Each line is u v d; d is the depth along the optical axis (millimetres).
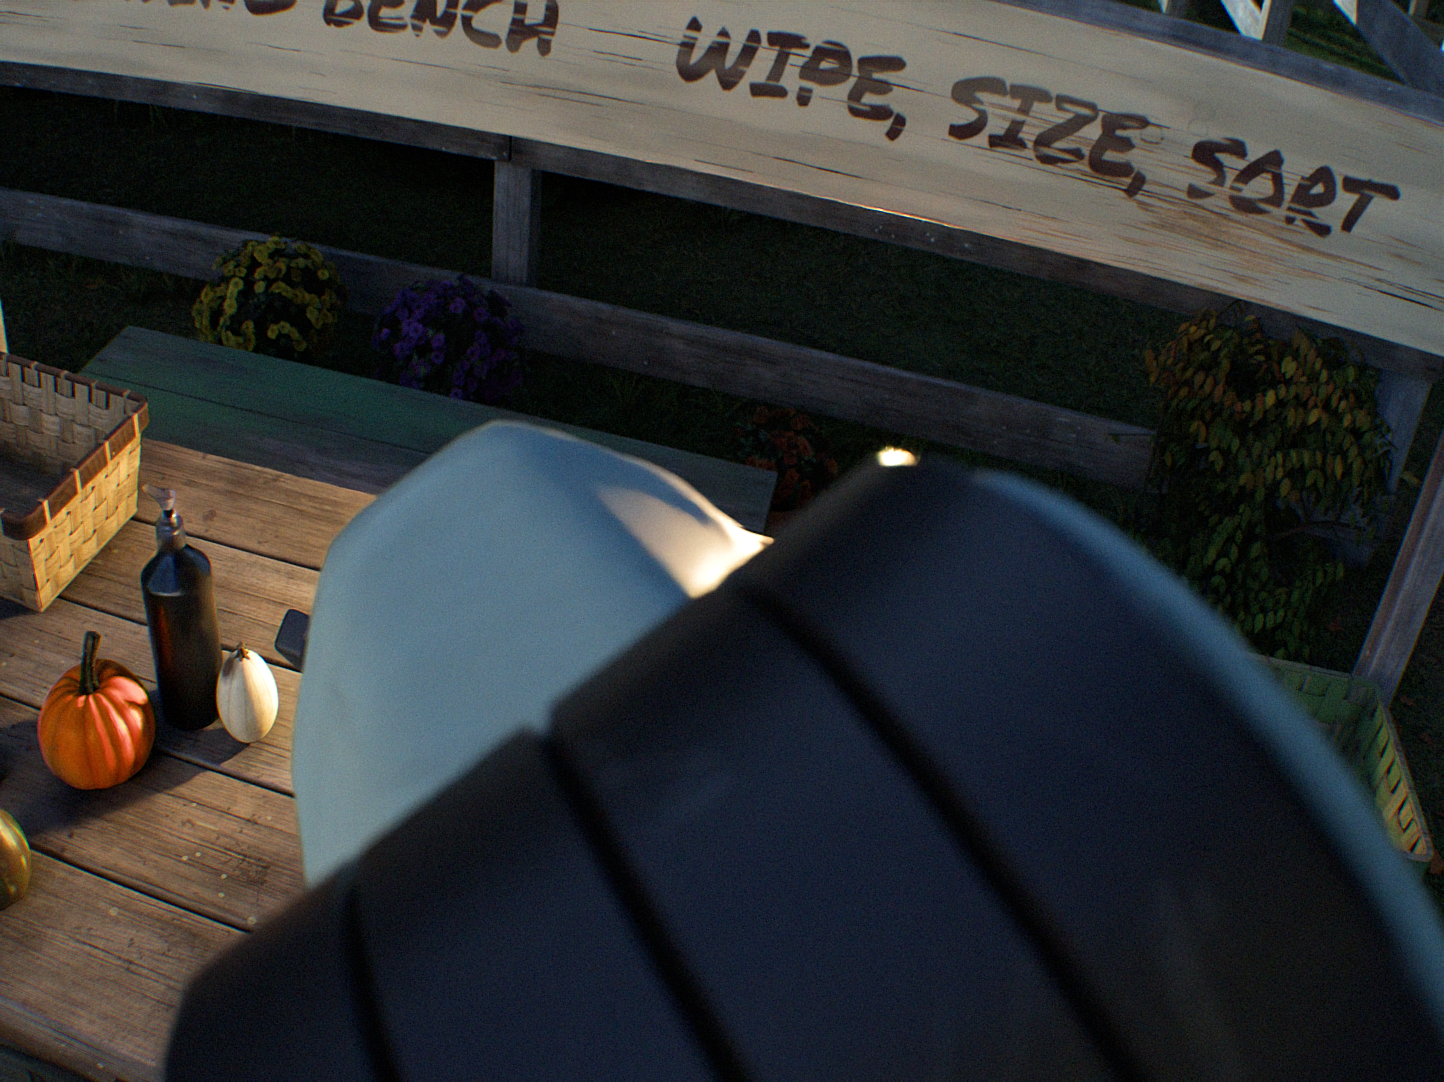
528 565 157
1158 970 72
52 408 1403
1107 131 1090
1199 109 1065
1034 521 91
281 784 1152
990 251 3020
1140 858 74
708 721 90
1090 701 80
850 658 89
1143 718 79
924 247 3048
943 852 77
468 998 80
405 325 2784
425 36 1168
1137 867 74
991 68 1087
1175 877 73
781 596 99
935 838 78
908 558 94
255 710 1149
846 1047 72
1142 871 74
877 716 86
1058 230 1141
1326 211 1080
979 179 1134
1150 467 2606
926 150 1132
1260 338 2532
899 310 3964
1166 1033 70
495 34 1155
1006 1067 70
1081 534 96
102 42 1226
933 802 80
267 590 1349
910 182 1148
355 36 1180
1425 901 78
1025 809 77
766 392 3303
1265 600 2451
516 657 139
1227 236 1110
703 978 76
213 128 4485
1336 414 2466
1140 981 71
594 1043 75
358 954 90
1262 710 83
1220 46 2692
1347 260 1095
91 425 1535
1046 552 89
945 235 3024
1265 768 76
